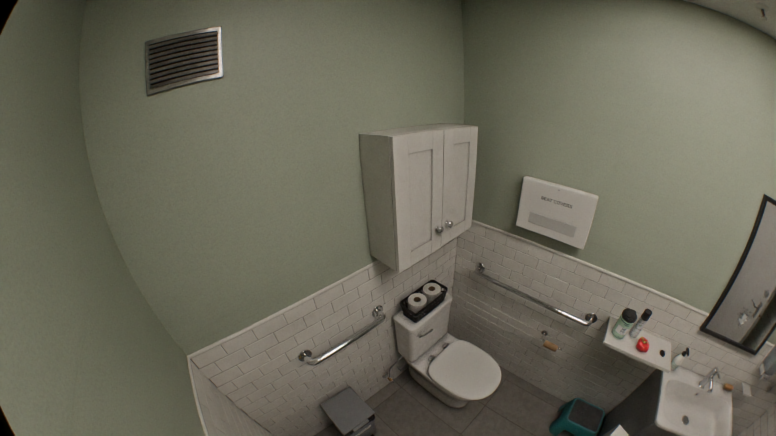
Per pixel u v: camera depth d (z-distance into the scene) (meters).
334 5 0.656
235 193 0.671
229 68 0.527
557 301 1.281
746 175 0.320
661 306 0.778
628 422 0.729
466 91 1.287
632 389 0.927
